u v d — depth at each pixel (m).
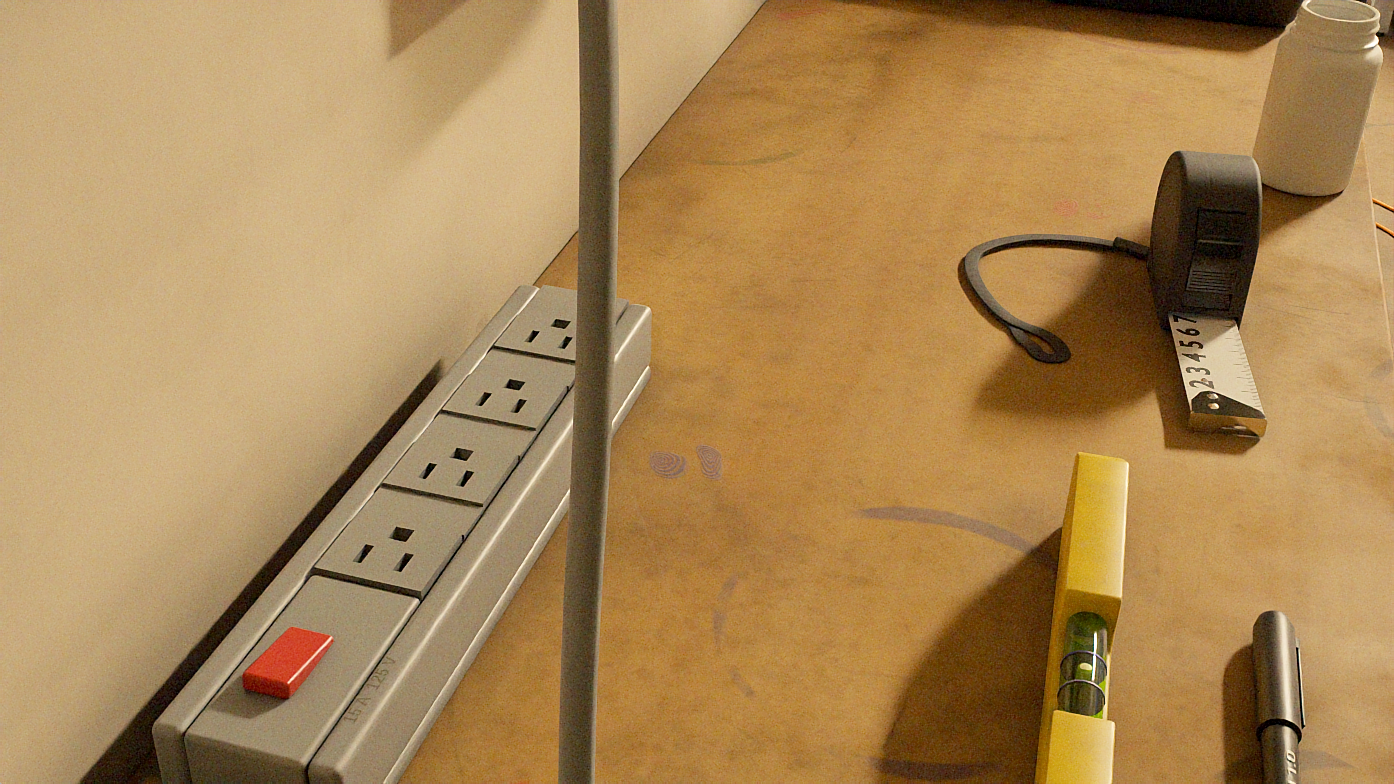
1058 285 0.690
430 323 0.581
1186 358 0.627
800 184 0.769
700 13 0.856
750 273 0.691
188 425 0.435
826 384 0.617
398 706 0.425
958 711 0.467
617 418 0.581
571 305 0.596
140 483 0.417
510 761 0.445
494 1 0.585
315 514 0.519
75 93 0.363
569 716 0.266
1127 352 0.644
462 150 0.581
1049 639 0.495
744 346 0.639
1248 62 0.927
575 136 0.698
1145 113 0.857
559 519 0.533
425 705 0.444
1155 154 0.812
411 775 0.439
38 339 0.366
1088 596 0.449
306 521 0.514
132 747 0.437
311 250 0.484
